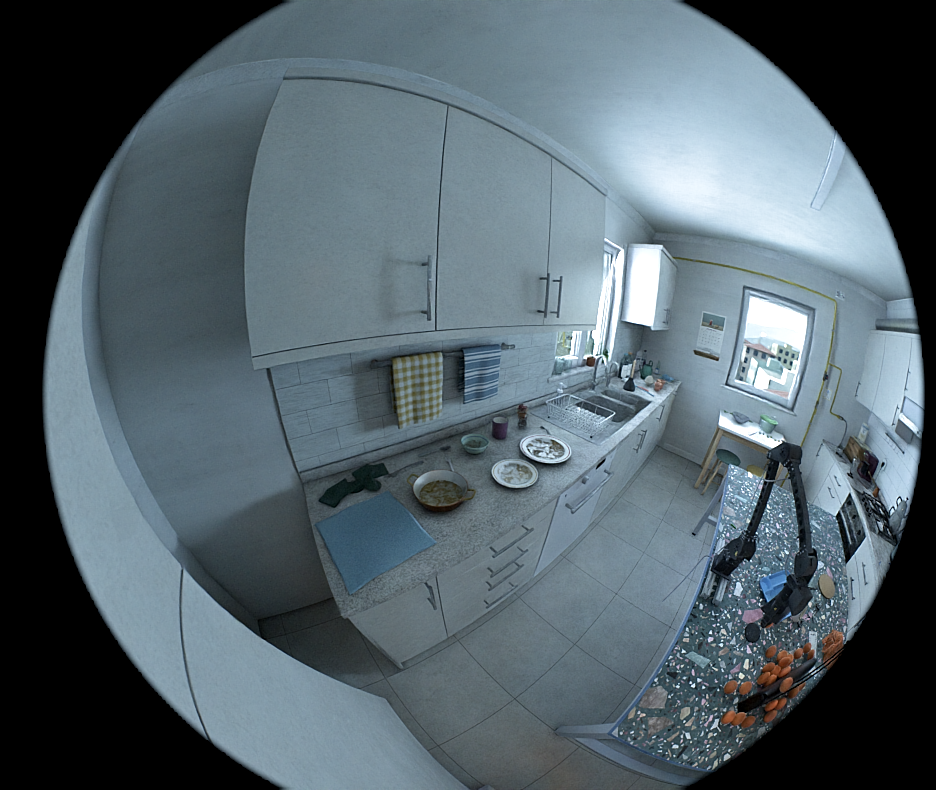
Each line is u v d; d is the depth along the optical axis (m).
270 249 0.378
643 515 1.845
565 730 0.421
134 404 0.334
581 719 0.518
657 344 2.697
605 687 0.667
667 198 1.372
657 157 0.895
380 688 0.668
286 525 0.864
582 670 0.793
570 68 0.420
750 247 1.472
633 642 0.884
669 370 2.641
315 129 0.305
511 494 0.930
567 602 1.215
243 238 0.497
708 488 2.045
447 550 0.686
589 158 1.150
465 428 1.354
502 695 0.702
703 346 2.248
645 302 2.012
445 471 0.981
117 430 0.259
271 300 0.420
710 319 2.112
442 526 0.772
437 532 0.747
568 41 0.269
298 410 0.803
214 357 0.553
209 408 0.574
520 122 0.869
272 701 0.100
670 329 2.526
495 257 0.756
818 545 0.438
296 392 0.782
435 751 0.377
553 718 0.552
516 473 1.042
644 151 0.886
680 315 2.388
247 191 0.433
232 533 0.685
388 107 0.370
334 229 0.452
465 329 0.778
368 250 0.521
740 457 2.030
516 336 1.400
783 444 0.477
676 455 2.671
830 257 0.577
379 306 0.589
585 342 2.054
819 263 0.796
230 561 0.677
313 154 0.338
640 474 2.378
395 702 0.611
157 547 0.096
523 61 0.422
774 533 0.687
